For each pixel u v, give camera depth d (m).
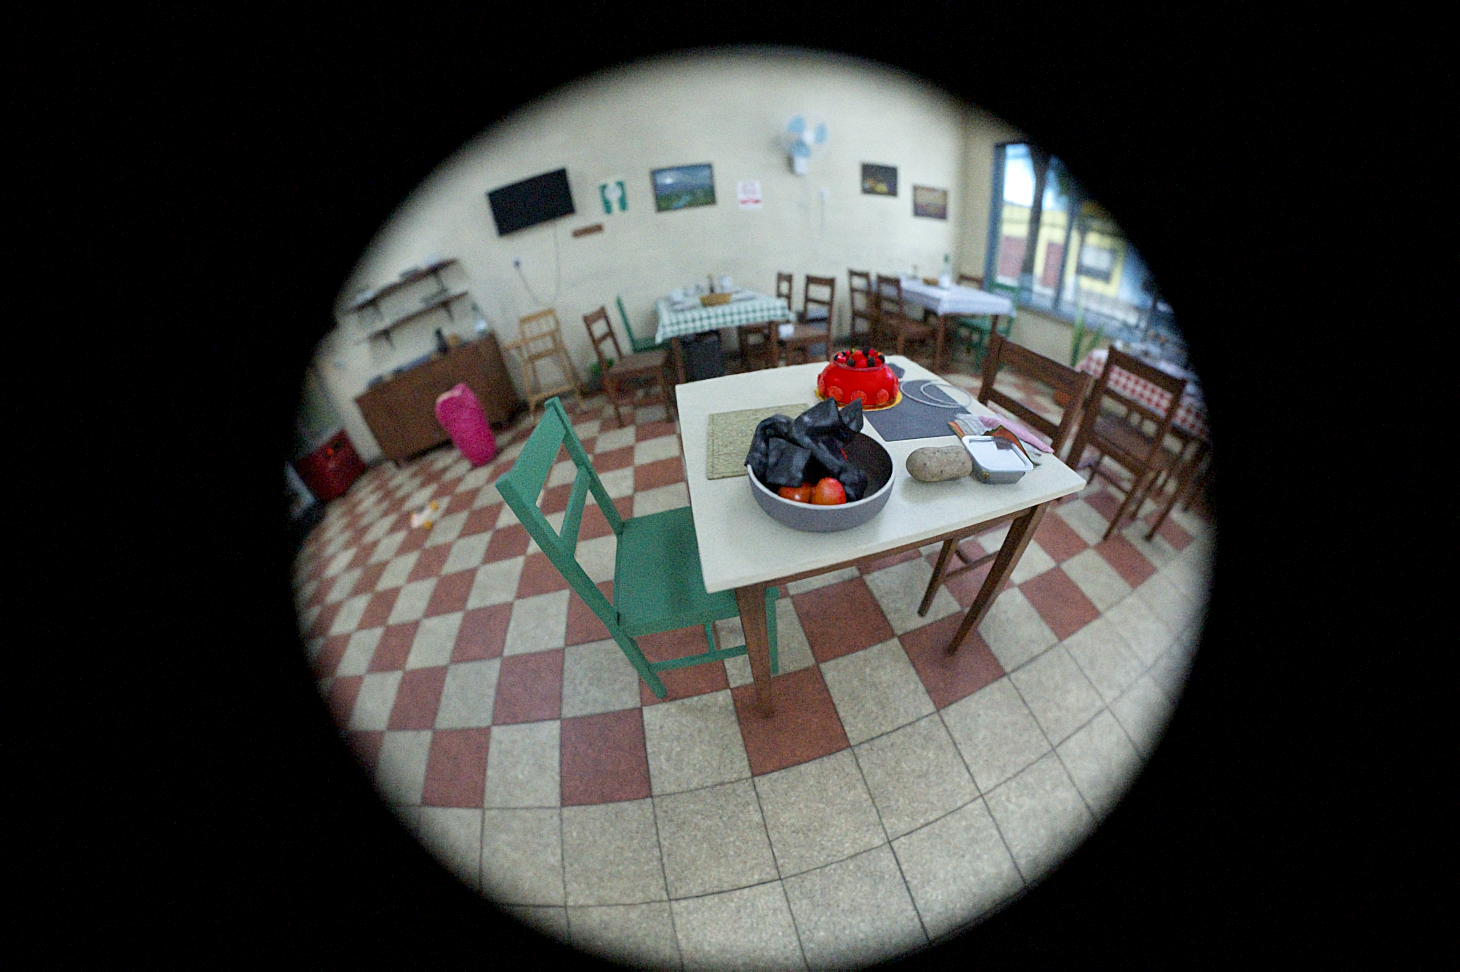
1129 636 0.980
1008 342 0.985
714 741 0.989
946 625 1.199
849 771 0.880
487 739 0.970
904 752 0.896
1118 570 1.218
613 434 2.586
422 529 1.958
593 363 3.285
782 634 1.261
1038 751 0.796
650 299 3.053
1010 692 0.962
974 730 0.899
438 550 1.774
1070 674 0.948
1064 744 0.785
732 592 0.863
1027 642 1.081
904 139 2.410
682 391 1.059
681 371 2.389
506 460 2.523
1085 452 1.941
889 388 0.856
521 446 2.672
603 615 0.788
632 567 0.950
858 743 0.941
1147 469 1.070
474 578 1.579
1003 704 0.938
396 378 2.310
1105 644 0.989
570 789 0.867
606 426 2.711
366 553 1.823
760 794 0.857
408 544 1.849
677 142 2.192
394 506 2.258
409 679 1.126
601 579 1.526
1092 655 0.974
